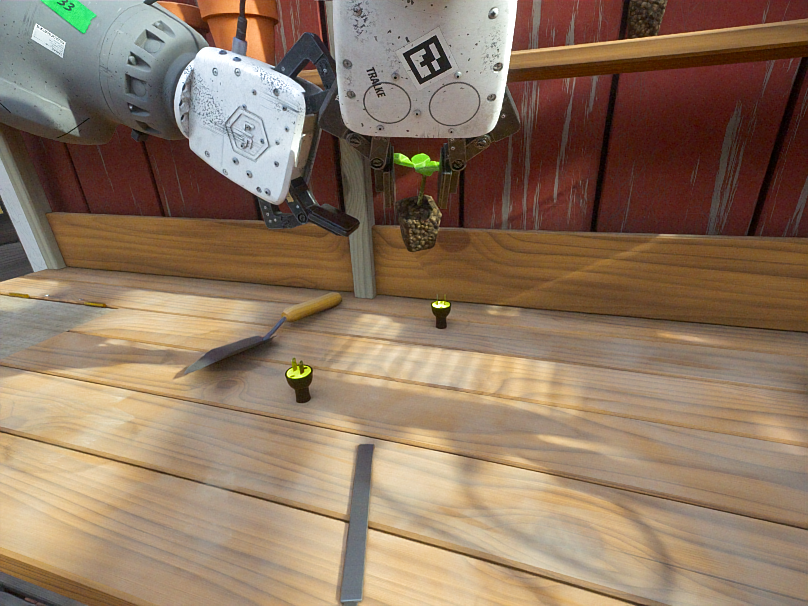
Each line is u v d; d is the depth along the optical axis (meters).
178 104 0.344
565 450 0.435
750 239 0.611
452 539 0.349
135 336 0.721
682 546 0.337
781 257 0.607
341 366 0.603
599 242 0.673
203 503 0.394
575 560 0.329
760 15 0.552
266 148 0.351
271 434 0.476
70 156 1.026
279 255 0.882
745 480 0.394
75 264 1.095
